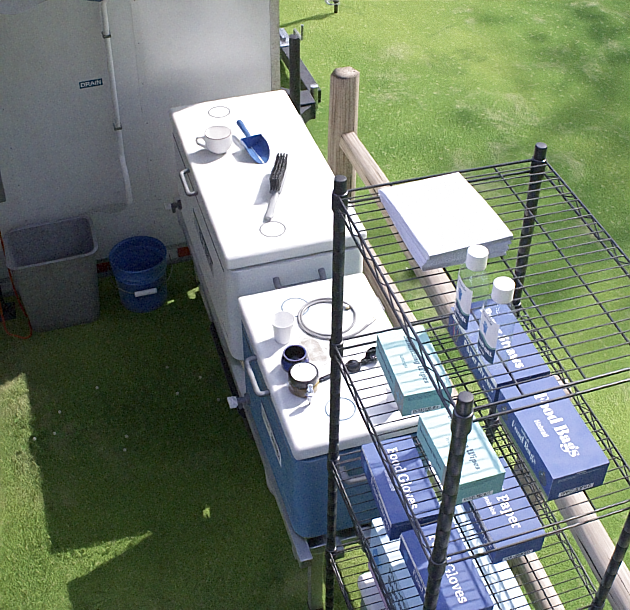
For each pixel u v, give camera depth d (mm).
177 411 3706
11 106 3618
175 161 3800
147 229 4191
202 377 3839
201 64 3760
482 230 1691
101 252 4194
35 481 3441
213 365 3888
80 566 3180
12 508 3351
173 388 3790
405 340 2014
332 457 2342
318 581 2950
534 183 1968
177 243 4286
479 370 1992
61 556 3208
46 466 3497
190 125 3583
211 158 3417
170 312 4117
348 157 3680
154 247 4134
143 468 3481
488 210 1734
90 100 3711
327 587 2730
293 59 4767
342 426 2560
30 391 3774
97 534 3258
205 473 3486
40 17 3424
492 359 1481
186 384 3801
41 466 3496
